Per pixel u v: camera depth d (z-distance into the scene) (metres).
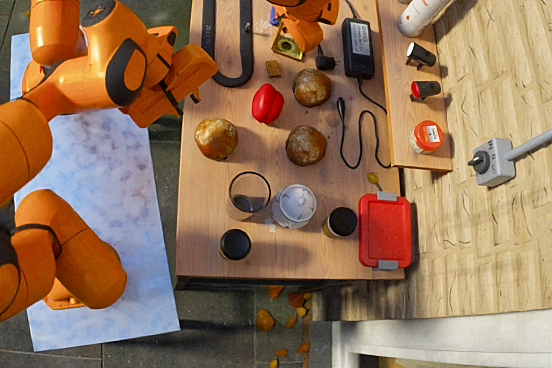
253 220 1.135
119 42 0.744
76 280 0.789
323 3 0.984
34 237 0.716
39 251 0.697
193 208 1.110
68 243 0.795
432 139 0.997
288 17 1.110
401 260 1.128
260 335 1.914
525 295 0.778
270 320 1.934
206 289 1.913
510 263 0.827
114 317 1.140
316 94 1.200
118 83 0.732
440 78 1.101
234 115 1.190
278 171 1.179
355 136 1.252
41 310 1.101
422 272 1.152
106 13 0.723
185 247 1.084
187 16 2.199
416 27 1.068
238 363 1.866
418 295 1.162
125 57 0.737
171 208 1.962
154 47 0.825
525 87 0.808
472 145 0.975
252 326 1.916
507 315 0.933
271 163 1.181
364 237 1.121
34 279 0.665
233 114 1.190
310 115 1.237
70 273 0.790
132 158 1.250
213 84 1.198
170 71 0.918
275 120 1.212
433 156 1.040
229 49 1.233
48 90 0.741
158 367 1.792
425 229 1.153
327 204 1.187
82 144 1.228
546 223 0.741
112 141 1.248
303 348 1.934
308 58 1.280
